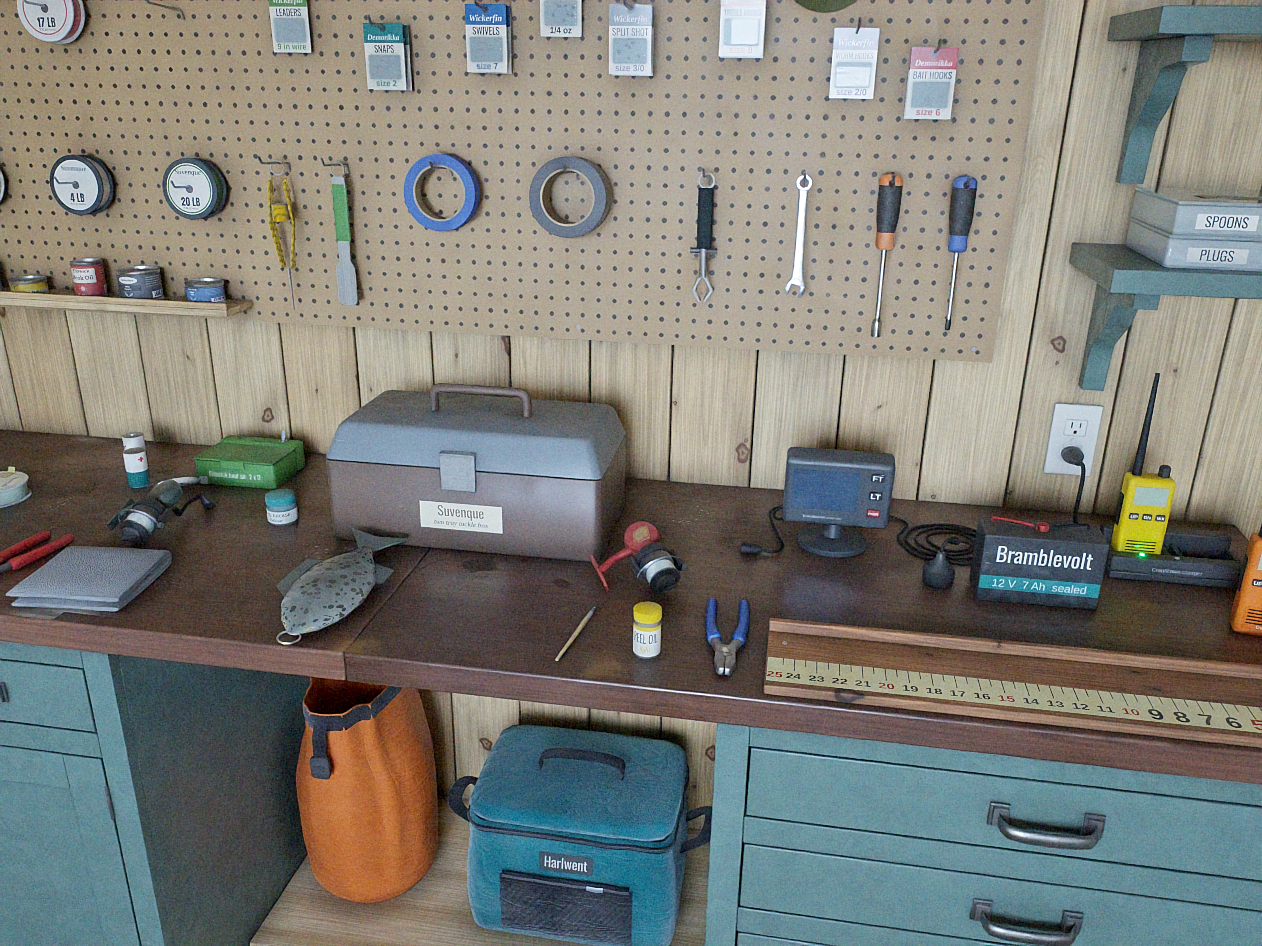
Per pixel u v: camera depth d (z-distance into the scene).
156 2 1.570
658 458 1.721
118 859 1.418
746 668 1.182
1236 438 1.546
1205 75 1.384
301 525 1.537
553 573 1.400
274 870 1.781
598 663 1.188
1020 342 1.551
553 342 1.680
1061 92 1.421
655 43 1.467
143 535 1.452
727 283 1.572
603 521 1.427
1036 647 1.186
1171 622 1.297
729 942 1.281
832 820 1.189
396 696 1.712
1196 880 1.133
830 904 1.233
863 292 1.541
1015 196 1.457
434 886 1.830
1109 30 1.378
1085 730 1.078
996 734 1.089
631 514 1.593
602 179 1.485
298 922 1.748
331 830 1.682
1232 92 1.385
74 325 1.824
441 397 1.558
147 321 1.796
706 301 1.588
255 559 1.428
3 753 1.384
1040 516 1.608
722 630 1.262
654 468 1.729
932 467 1.644
